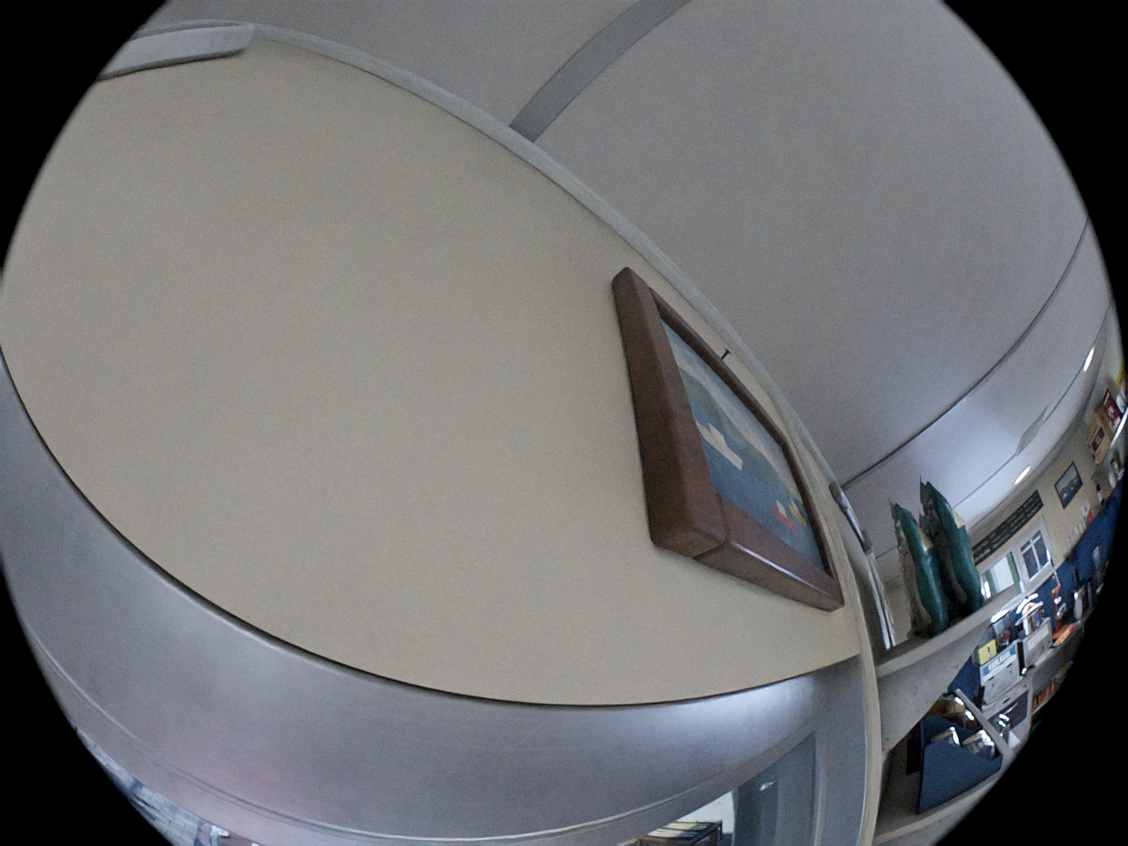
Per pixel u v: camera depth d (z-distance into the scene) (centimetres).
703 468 11.3
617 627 7.2
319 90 13.4
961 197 23.2
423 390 7.5
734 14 18.4
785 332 52.1
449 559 5.8
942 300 39.3
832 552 32.9
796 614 15.0
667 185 38.6
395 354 7.5
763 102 27.4
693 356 23.0
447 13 21.4
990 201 19.0
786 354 55.2
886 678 25.3
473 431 7.9
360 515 5.1
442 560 5.7
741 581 12.4
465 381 8.6
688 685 7.4
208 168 5.3
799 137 29.6
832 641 17.9
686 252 45.1
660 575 9.3
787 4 14.0
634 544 9.3
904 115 19.2
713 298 49.7
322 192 8.6
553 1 20.8
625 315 18.4
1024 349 35.7
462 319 9.9
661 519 9.8
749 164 34.4
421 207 12.2
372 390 6.6
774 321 51.0
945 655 18.7
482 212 15.9
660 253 43.7
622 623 7.4
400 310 8.3
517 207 20.2
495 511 7.0
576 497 8.9
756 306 49.6
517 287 13.3
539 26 23.8
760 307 49.6
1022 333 33.2
